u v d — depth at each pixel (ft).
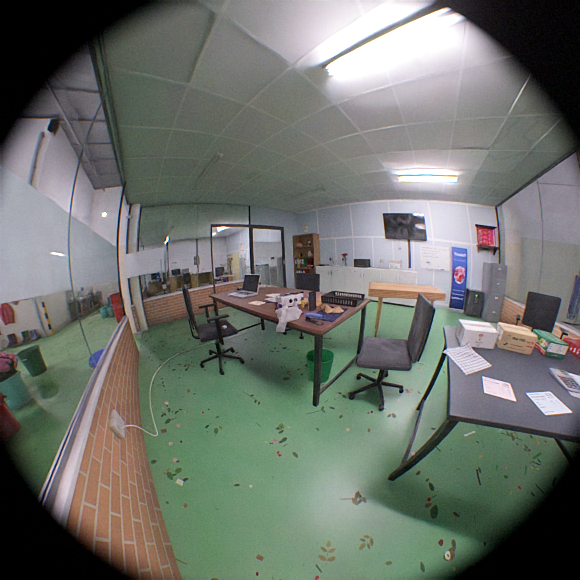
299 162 7.085
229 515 0.744
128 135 1.555
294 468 1.975
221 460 1.986
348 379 4.956
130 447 1.023
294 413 3.727
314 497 1.228
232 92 1.767
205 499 0.931
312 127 3.943
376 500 0.888
